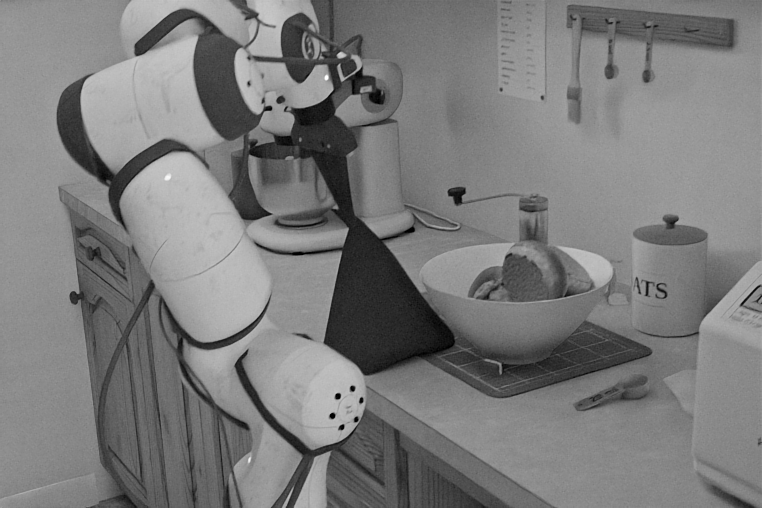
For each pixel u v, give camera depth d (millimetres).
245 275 1216
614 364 1766
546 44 2192
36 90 2967
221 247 1187
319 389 1234
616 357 1791
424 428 1611
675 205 1977
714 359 1334
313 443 1256
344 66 1711
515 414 1621
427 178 2638
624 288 2099
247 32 1370
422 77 2580
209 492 2513
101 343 3042
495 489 1483
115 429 3079
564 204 2233
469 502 1838
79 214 2998
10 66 2922
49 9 2938
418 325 1817
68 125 1205
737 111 1822
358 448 1848
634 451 1502
